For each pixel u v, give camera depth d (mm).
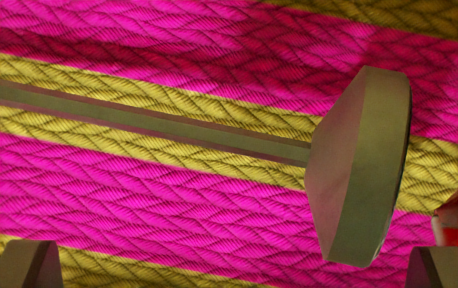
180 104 184
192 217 185
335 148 148
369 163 141
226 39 183
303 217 185
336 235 146
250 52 184
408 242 186
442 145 185
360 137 141
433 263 109
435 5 184
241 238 185
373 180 140
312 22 184
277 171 185
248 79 184
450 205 146
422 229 186
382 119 143
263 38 183
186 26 183
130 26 183
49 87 183
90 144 184
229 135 162
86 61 183
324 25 184
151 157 184
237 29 183
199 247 185
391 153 140
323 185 151
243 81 184
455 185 186
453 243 146
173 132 163
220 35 183
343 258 153
